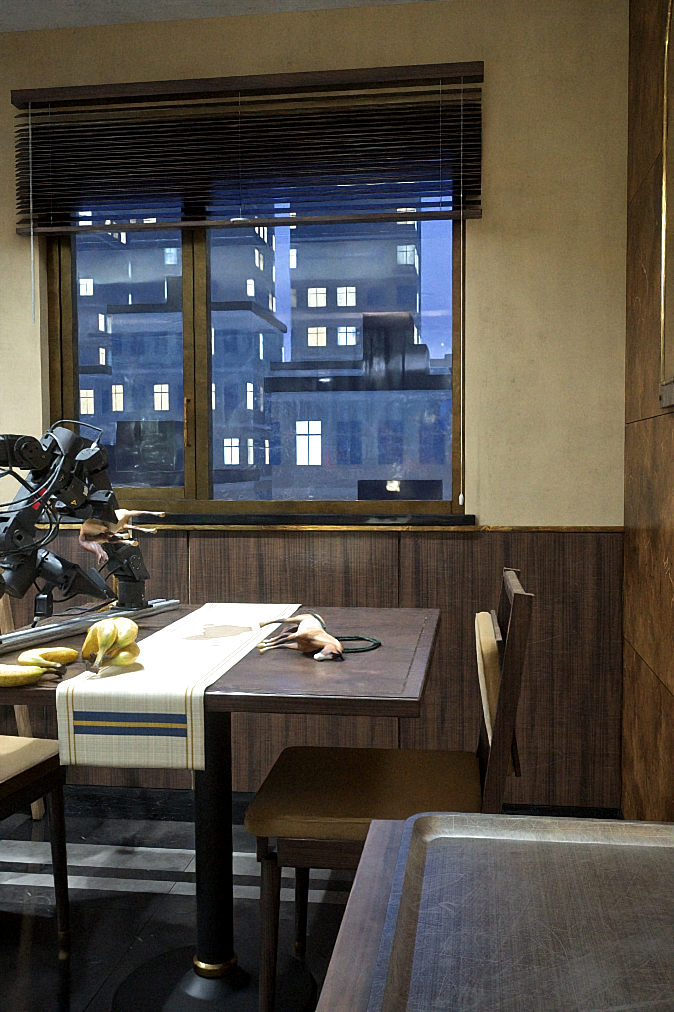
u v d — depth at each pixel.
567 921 0.782
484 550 2.812
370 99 2.805
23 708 2.947
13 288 2.986
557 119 2.735
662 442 2.190
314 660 1.741
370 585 2.864
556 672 2.801
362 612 2.293
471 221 2.782
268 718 2.929
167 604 2.323
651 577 2.323
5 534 1.946
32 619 3.019
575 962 0.718
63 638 1.971
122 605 2.216
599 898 0.823
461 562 2.823
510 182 2.762
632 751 2.599
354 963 0.726
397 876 0.831
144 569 2.212
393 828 0.993
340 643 1.765
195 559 2.935
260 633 2.010
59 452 1.873
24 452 1.808
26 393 2.998
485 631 1.808
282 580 2.901
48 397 3.041
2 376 3.006
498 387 2.796
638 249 2.524
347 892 2.490
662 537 2.187
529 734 2.821
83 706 1.527
